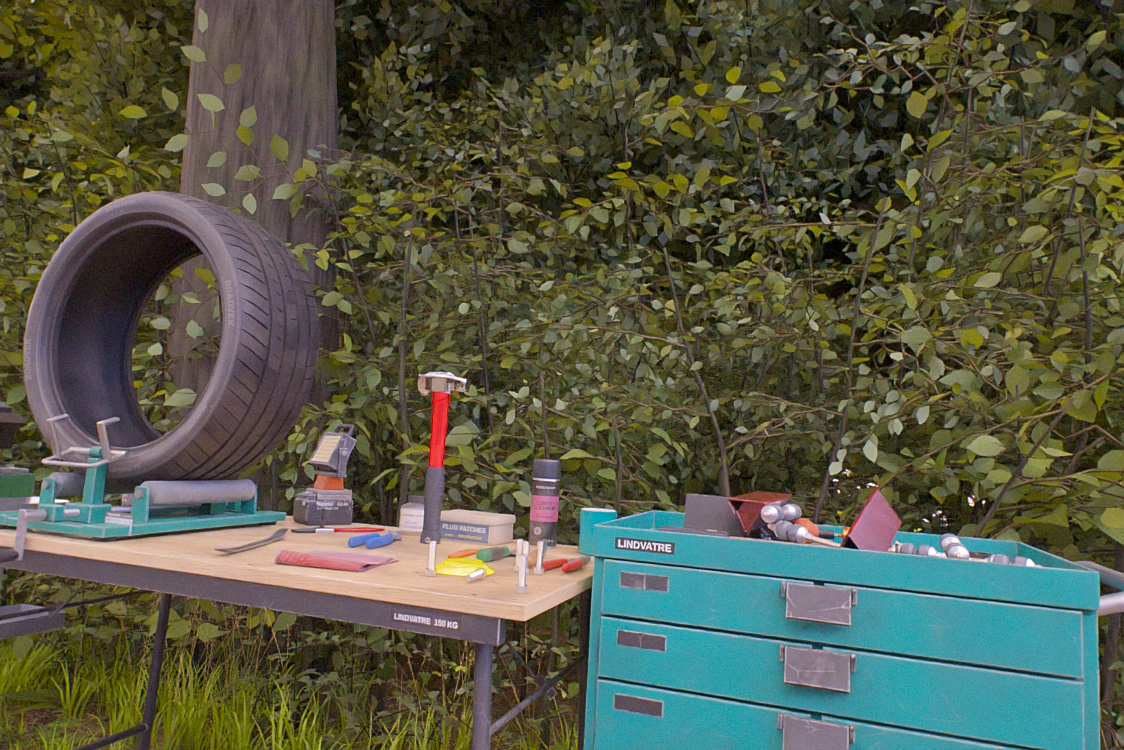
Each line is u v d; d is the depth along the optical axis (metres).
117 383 1.901
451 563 1.291
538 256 5.535
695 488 3.041
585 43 5.557
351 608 1.162
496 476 2.276
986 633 1.051
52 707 2.539
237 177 2.725
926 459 1.887
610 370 3.083
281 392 1.599
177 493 1.539
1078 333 2.650
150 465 1.518
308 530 1.705
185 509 1.877
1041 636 1.029
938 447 2.128
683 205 5.019
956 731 1.048
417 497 1.808
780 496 1.478
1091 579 1.018
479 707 1.141
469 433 2.295
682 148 5.279
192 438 1.495
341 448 1.887
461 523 1.716
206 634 2.435
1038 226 2.445
